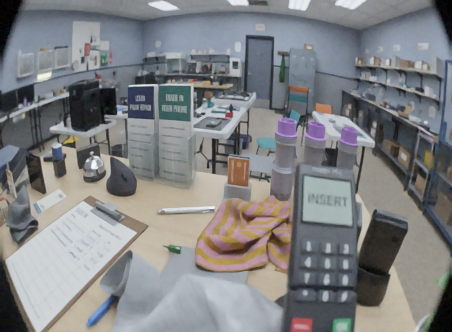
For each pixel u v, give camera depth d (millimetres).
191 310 209
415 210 2237
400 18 3356
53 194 485
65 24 4159
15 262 243
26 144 3455
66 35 4299
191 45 7815
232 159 527
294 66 6689
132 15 6719
